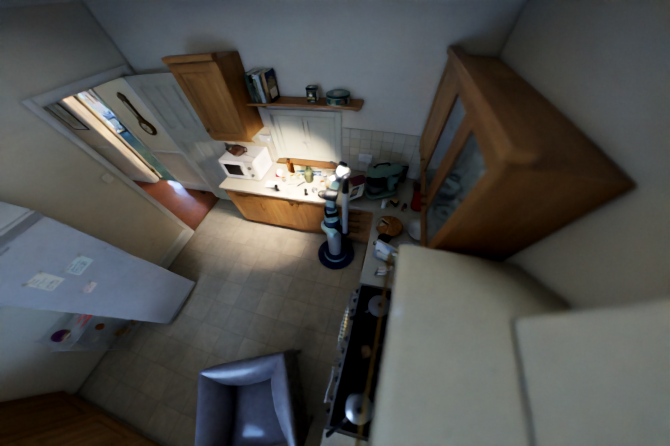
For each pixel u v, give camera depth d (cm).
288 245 275.9
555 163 43.4
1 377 126.9
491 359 39.0
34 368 143.7
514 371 35.2
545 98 68.5
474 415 35.7
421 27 107.8
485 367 39.0
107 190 176.5
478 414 35.3
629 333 21.0
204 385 126.8
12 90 110.8
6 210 102.0
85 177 158.1
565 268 51.7
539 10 77.4
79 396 171.6
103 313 144.5
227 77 140.0
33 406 134.9
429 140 135.0
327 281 243.9
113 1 125.5
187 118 196.9
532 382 31.7
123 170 362.9
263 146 227.3
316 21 116.9
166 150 274.8
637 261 36.2
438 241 82.4
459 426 36.3
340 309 223.4
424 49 116.9
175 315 216.7
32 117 121.6
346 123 179.4
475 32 103.1
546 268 58.0
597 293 42.3
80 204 158.6
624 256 38.5
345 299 230.0
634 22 41.9
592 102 50.8
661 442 16.4
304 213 235.5
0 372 126.2
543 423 27.8
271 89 153.4
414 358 51.6
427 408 42.3
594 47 51.6
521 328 37.4
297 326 213.5
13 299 97.8
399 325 61.5
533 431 28.9
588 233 47.2
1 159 113.2
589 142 49.1
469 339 44.4
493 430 32.5
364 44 122.5
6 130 112.5
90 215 167.2
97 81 148.7
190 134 216.6
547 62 69.9
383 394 52.7
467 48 110.5
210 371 131.3
